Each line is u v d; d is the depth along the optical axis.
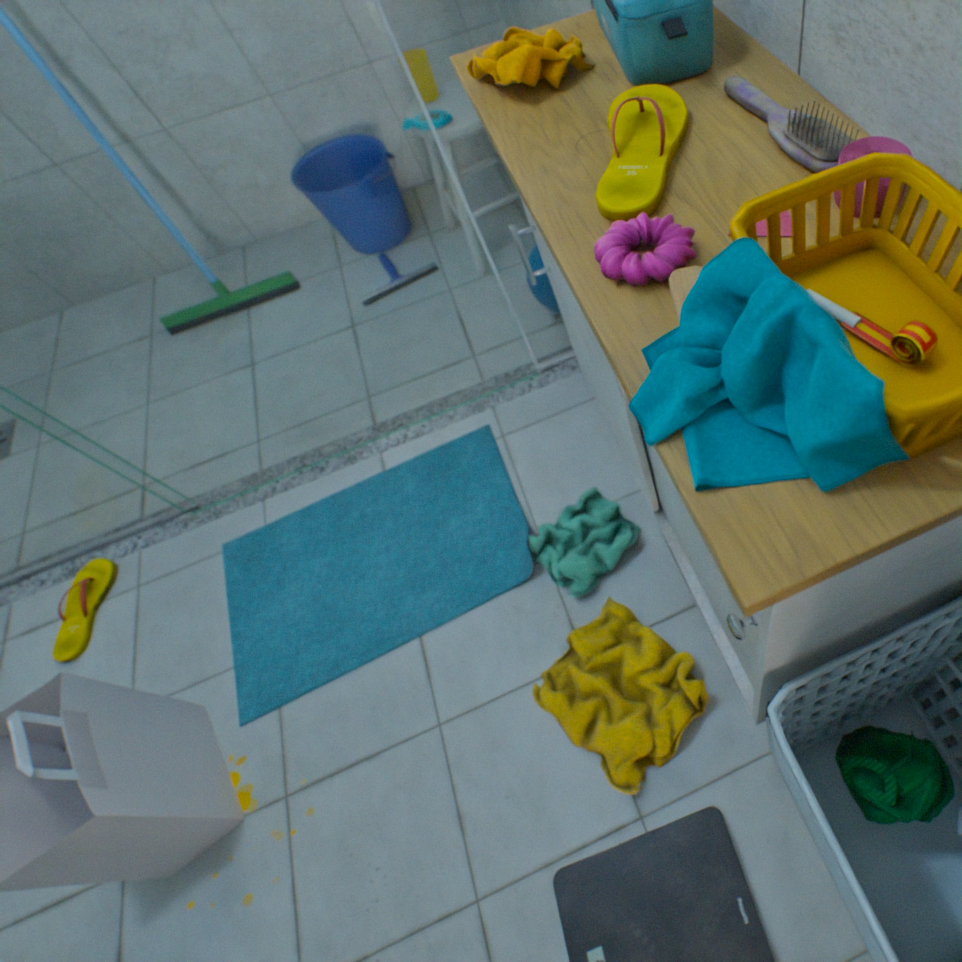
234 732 1.234
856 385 0.403
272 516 1.501
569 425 1.541
